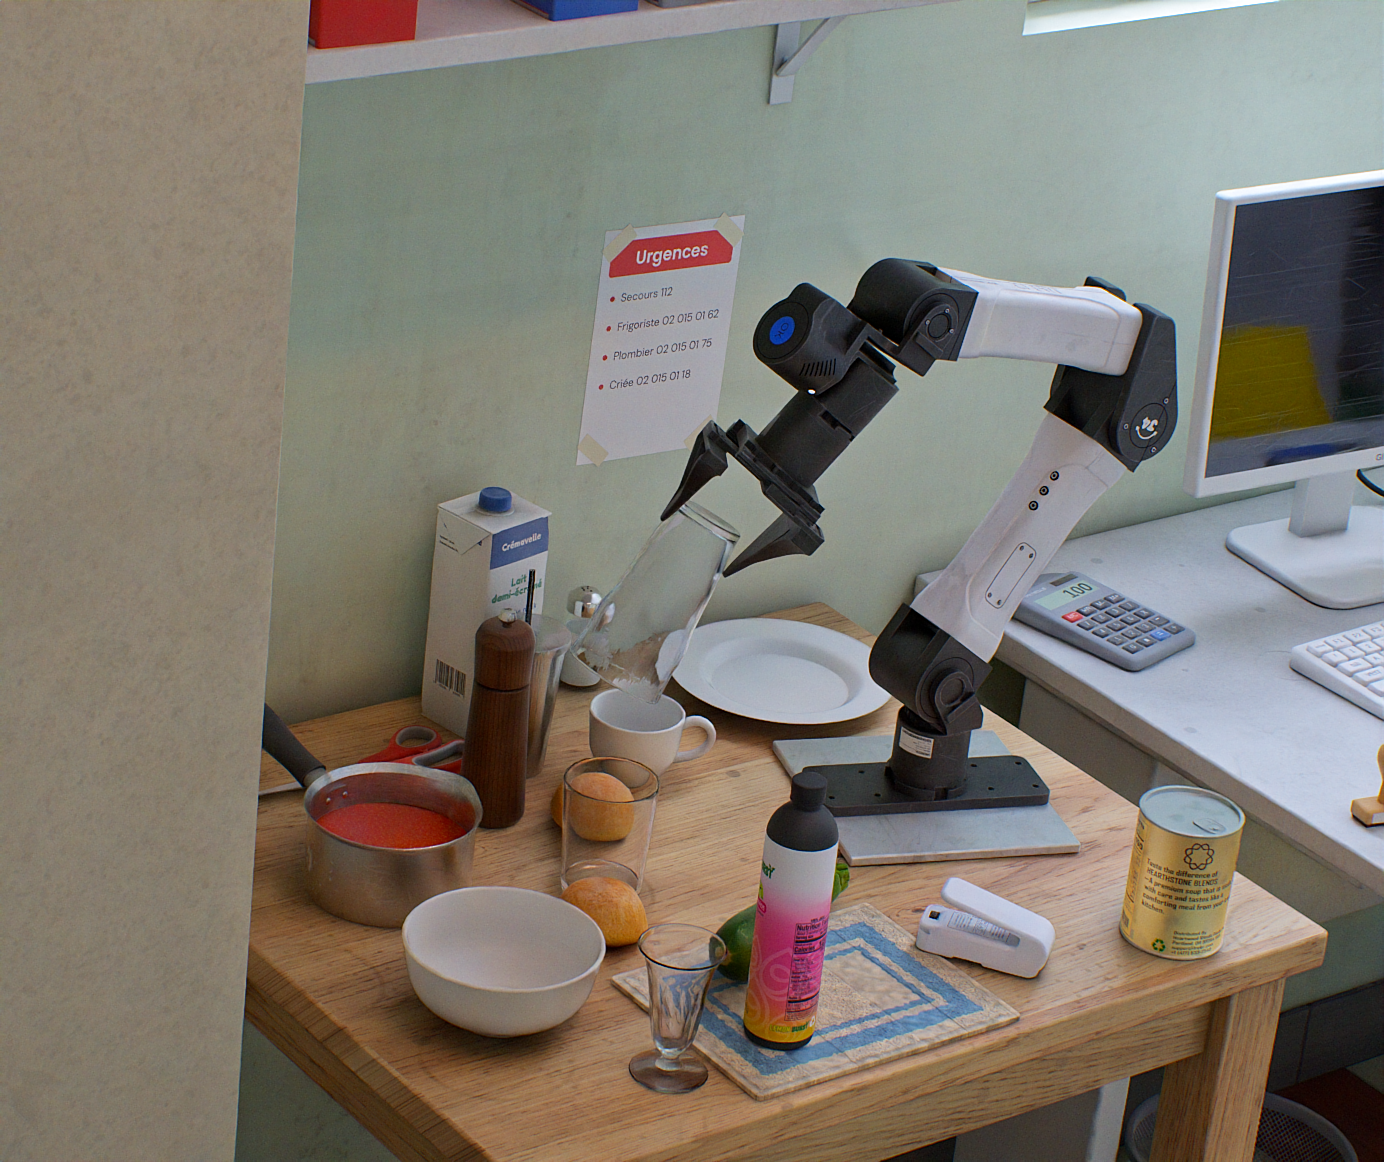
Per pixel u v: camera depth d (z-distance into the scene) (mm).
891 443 3715
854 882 3253
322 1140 3628
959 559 3322
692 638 3582
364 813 3195
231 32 2495
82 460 2553
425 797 3207
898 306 3128
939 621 3303
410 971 2970
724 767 3409
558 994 2940
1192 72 3762
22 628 2576
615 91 3359
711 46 3402
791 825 2933
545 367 3431
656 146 3409
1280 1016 4412
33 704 2605
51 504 2552
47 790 2639
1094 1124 3788
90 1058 2750
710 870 3247
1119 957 3188
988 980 3135
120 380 2547
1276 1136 4381
